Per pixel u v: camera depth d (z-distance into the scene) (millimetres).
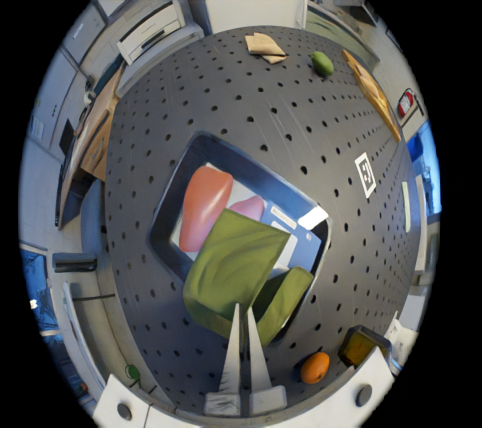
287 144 217
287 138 231
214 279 110
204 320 149
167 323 197
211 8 264
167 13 264
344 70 236
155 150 249
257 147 222
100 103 386
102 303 963
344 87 224
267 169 166
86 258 427
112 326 922
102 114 349
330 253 182
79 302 533
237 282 95
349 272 169
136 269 219
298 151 213
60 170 451
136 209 236
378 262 151
